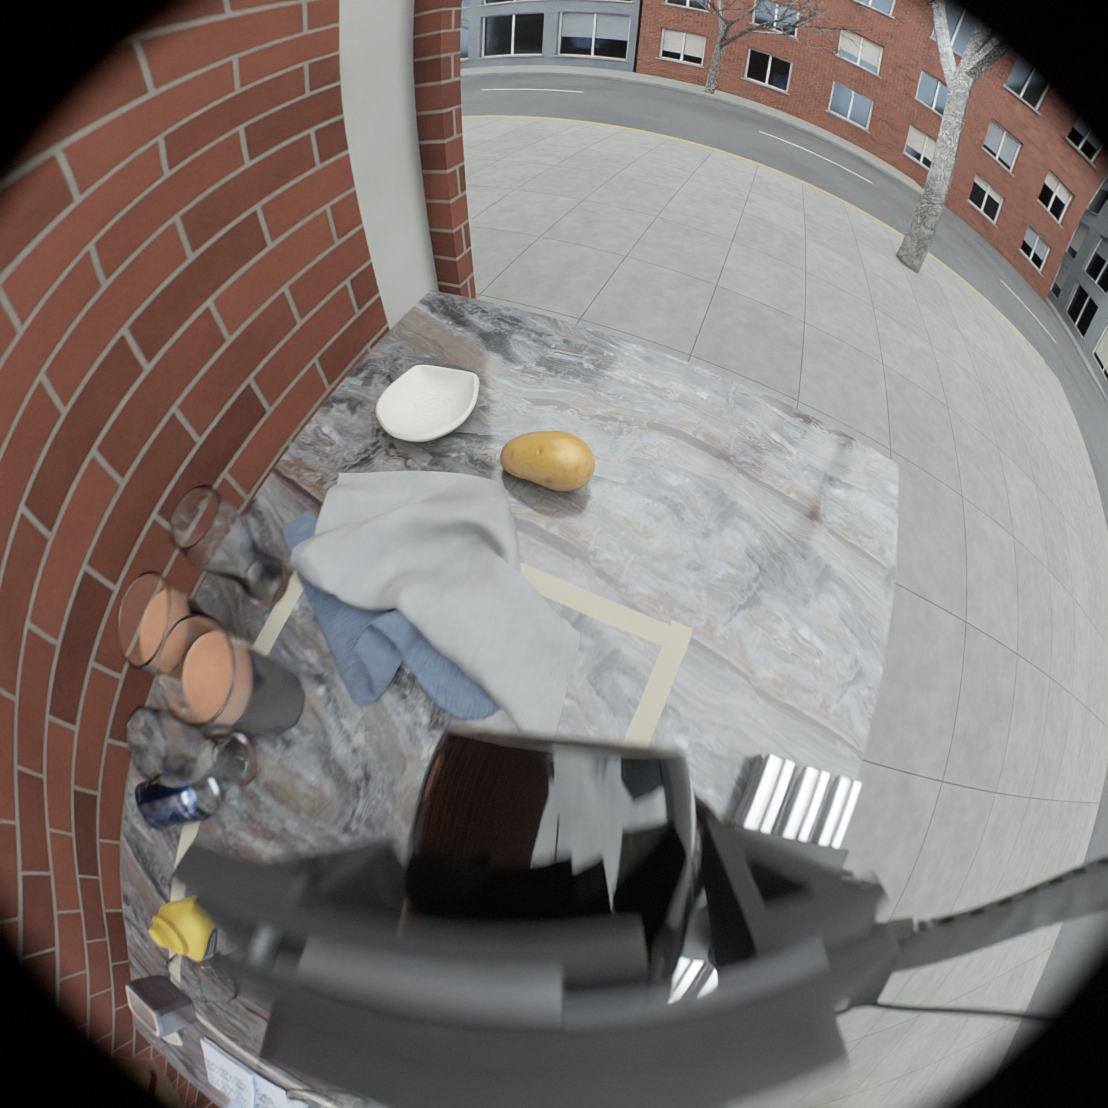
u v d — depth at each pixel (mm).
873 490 532
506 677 411
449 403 540
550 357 592
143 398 351
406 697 416
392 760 391
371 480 506
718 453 539
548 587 465
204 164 222
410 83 444
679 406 566
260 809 355
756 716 418
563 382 574
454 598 427
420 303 641
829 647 447
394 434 496
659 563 479
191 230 285
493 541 463
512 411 552
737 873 83
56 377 189
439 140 586
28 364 127
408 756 394
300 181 393
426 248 830
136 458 374
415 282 863
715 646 446
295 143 330
